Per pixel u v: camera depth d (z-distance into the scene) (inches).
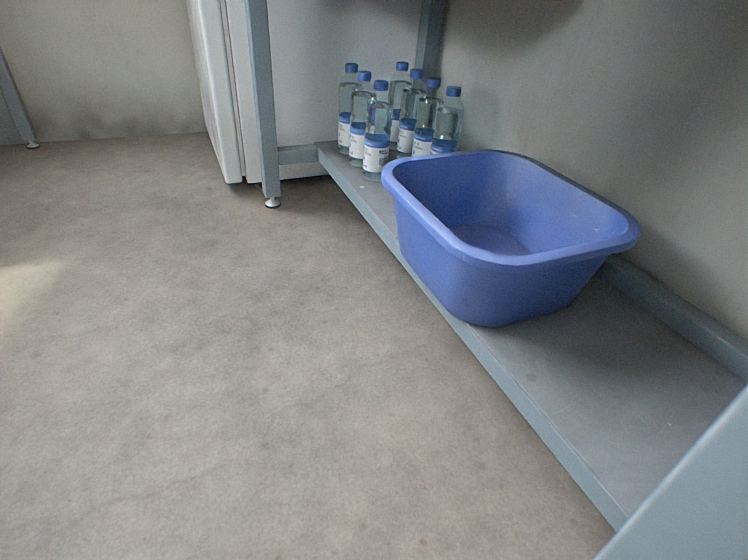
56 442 25.92
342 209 51.35
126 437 26.41
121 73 61.27
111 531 22.22
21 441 25.86
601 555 10.71
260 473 25.05
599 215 27.37
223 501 23.69
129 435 26.52
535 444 27.58
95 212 47.55
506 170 33.54
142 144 63.97
